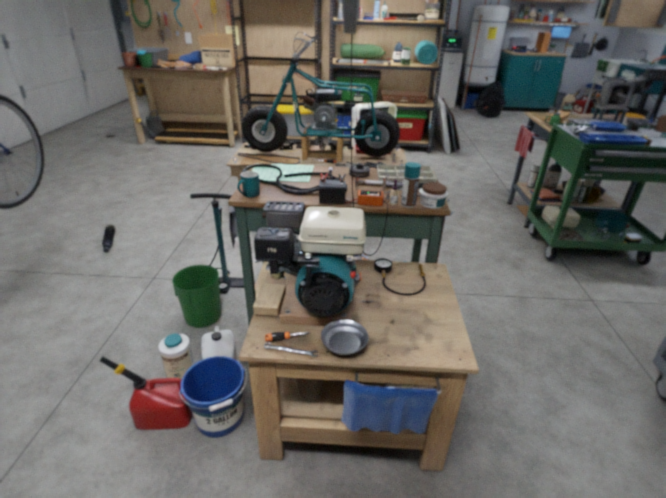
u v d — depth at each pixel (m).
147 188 3.851
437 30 4.683
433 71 4.903
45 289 2.511
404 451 1.664
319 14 4.684
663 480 1.587
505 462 1.634
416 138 4.914
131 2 4.628
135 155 4.628
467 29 6.873
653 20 2.526
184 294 2.122
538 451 1.677
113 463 1.593
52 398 1.840
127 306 2.393
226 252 2.923
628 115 5.054
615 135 2.534
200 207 3.533
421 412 1.308
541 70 6.581
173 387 1.727
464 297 2.542
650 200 3.889
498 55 6.627
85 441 1.668
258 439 1.551
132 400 1.662
